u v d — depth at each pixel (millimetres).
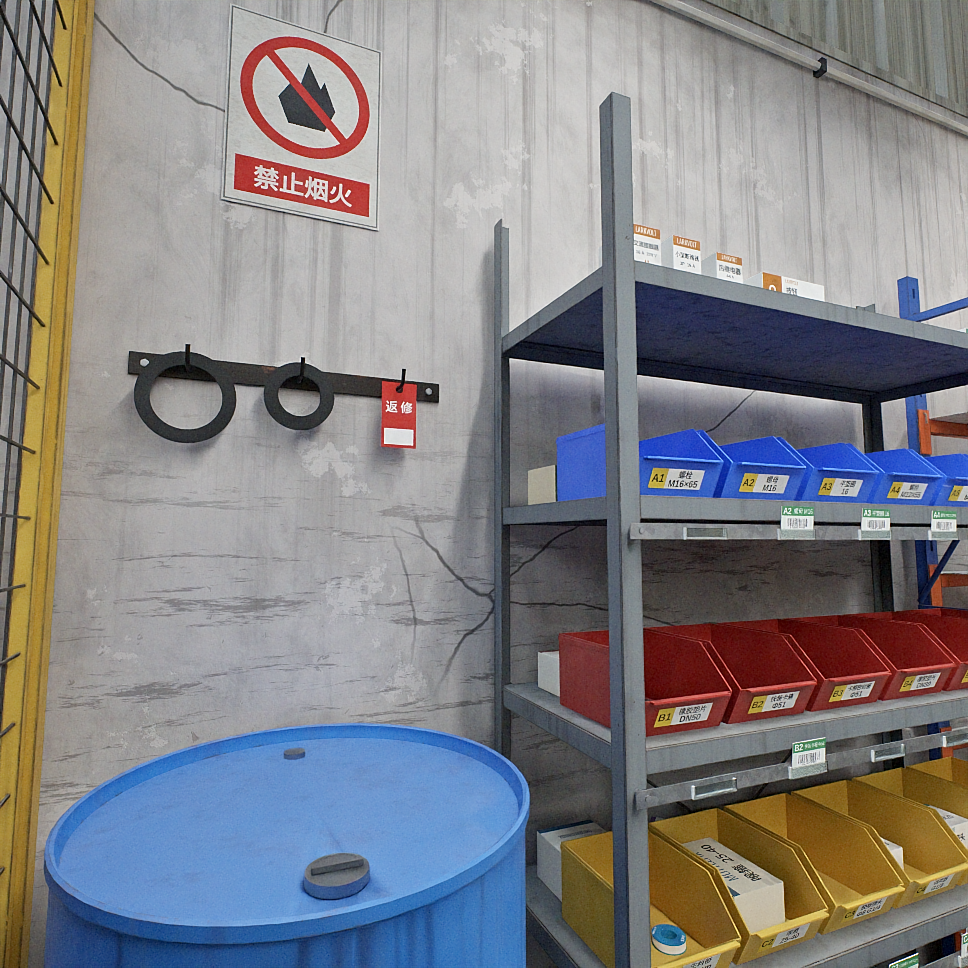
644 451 1167
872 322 1137
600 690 983
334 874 624
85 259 1051
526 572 1328
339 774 923
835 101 1889
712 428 1573
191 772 930
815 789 1316
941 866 1173
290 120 1209
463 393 1308
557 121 1468
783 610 1613
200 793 853
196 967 531
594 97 1519
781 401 1680
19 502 917
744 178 1701
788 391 1640
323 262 1214
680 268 1035
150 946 539
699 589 1510
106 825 757
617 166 928
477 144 1376
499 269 1303
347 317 1223
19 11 797
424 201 1312
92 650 1005
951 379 1572
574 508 995
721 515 951
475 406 1316
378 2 1312
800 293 1142
